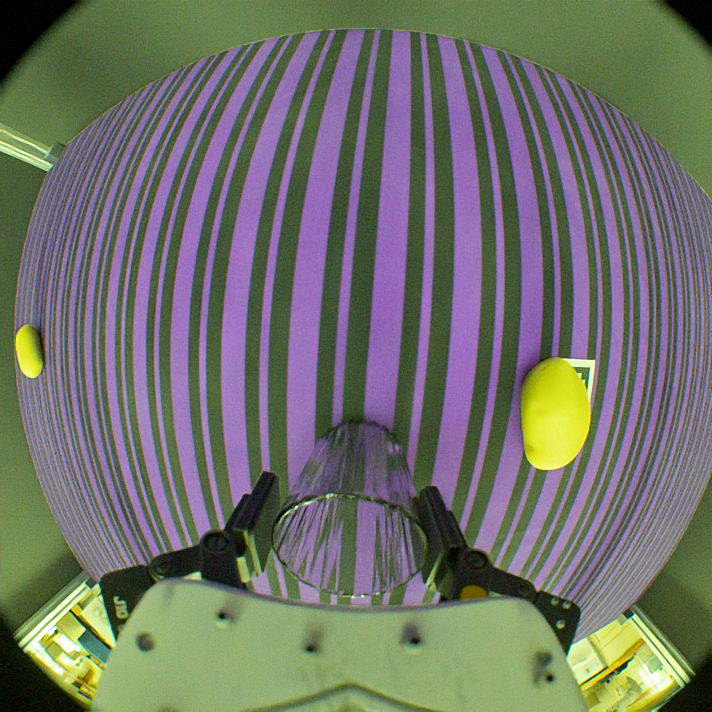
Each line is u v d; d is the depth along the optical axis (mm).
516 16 85
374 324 176
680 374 176
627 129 152
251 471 185
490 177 167
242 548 65
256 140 166
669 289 169
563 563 193
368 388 179
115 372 181
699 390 177
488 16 100
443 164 167
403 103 163
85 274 175
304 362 179
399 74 159
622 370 177
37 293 176
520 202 168
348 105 163
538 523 188
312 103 163
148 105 157
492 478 184
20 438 178
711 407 179
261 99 162
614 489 186
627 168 159
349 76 160
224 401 181
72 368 183
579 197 166
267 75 159
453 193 169
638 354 175
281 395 180
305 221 172
